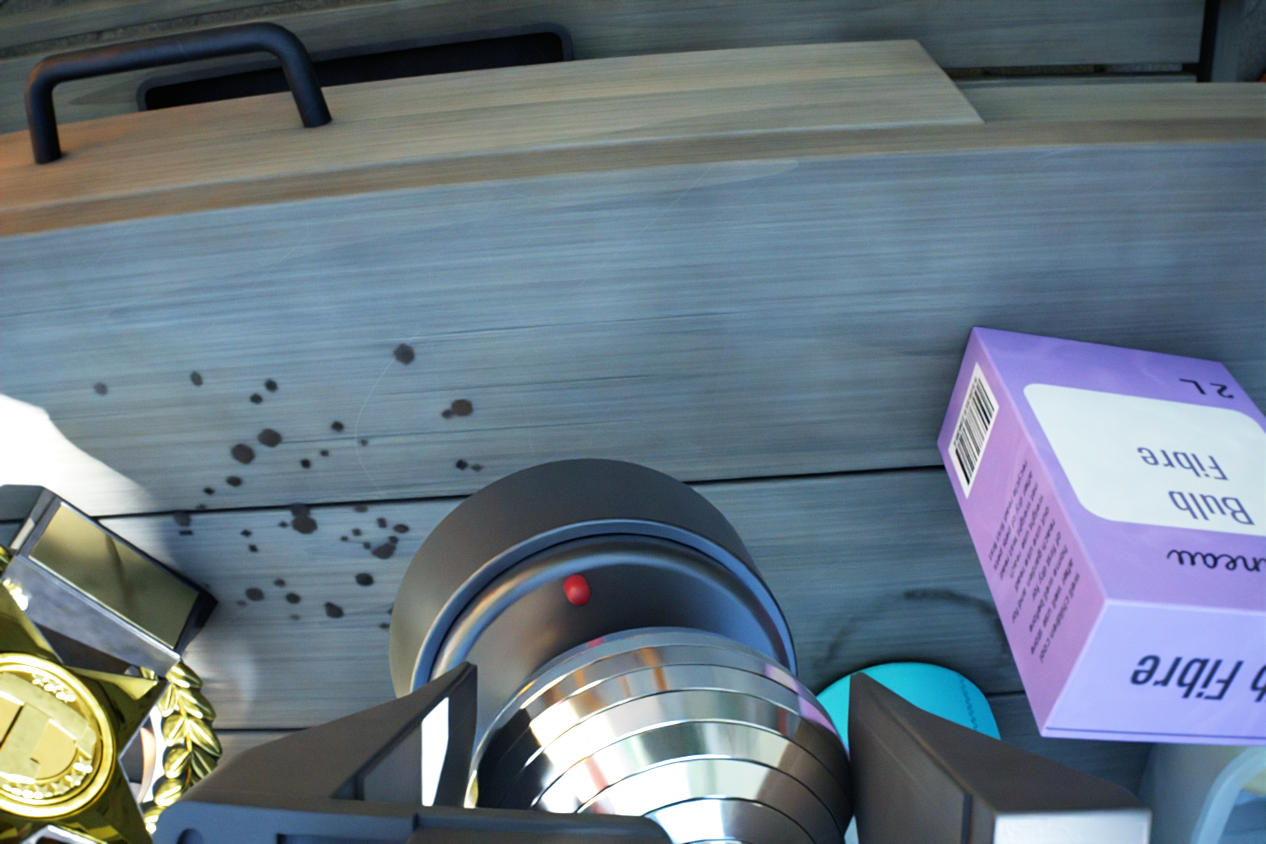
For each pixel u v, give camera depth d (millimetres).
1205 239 333
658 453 380
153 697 380
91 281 347
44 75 383
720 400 368
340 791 134
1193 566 257
